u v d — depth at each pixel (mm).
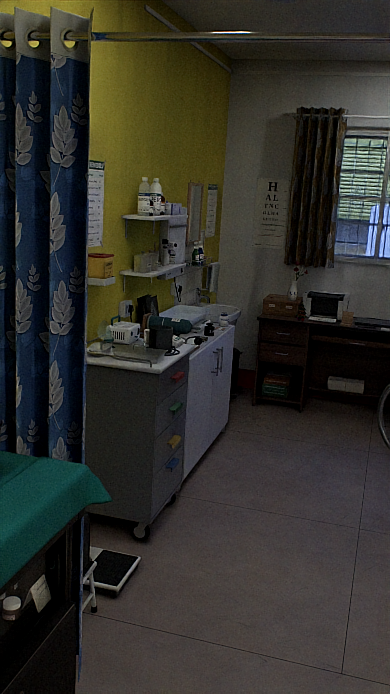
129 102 3702
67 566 2021
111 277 3430
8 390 2260
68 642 2043
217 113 5415
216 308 5408
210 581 3114
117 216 3731
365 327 5312
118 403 3259
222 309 5400
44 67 2035
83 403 2136
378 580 3206
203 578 3134
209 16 4279
